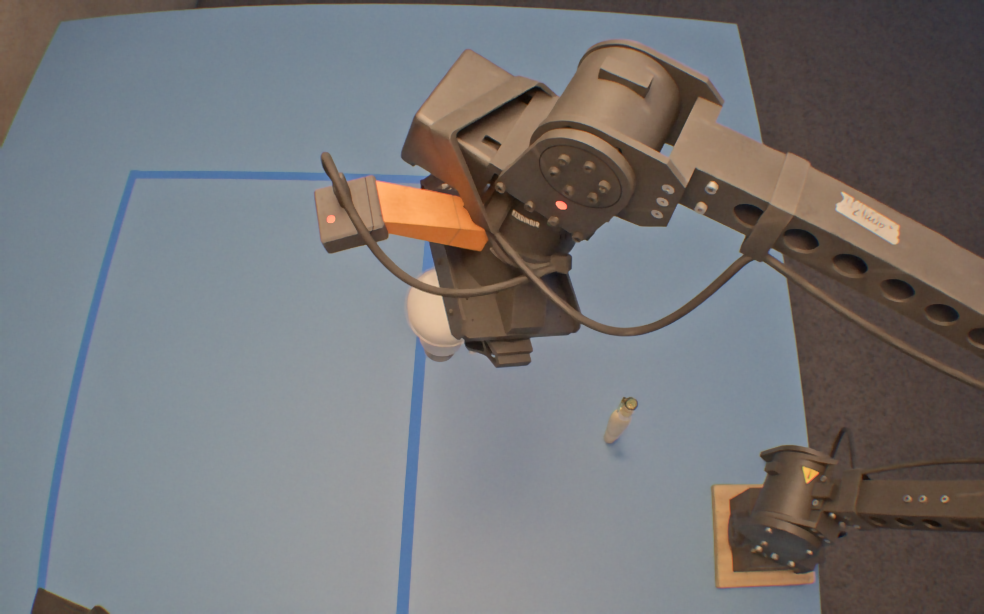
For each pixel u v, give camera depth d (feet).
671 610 2.487
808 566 2.192
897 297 1.110
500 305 1.543
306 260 3.070
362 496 2.651
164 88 3.492
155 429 2.735
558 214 1.240
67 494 2.603
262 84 3.497
